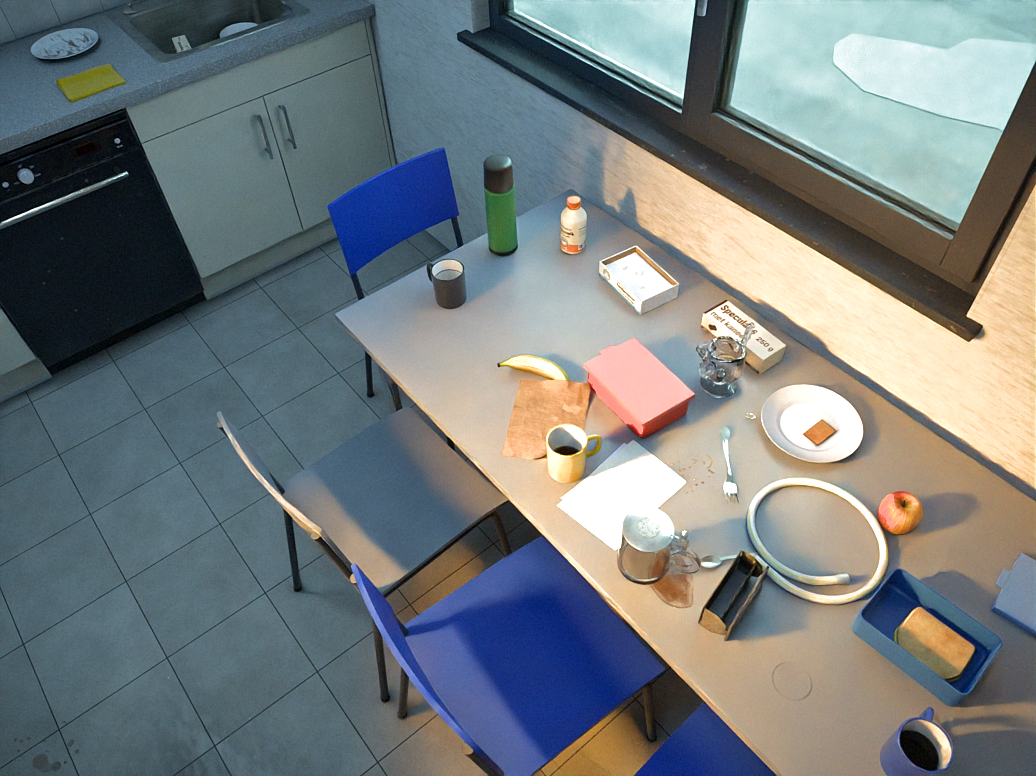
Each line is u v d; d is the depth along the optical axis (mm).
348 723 2033
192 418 2707
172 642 2186
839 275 1721
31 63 2500
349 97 2904
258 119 2681
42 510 2478
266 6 2854
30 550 2385
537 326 1907
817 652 1371
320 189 3058
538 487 1608
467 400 1762
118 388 2805
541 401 1753
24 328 2600
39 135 2268
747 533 1527
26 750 2004
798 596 1433
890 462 1625
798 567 1477
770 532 1527
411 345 1877
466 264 2062
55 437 2668
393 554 1835
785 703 1316
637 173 2079
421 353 1859
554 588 1778
